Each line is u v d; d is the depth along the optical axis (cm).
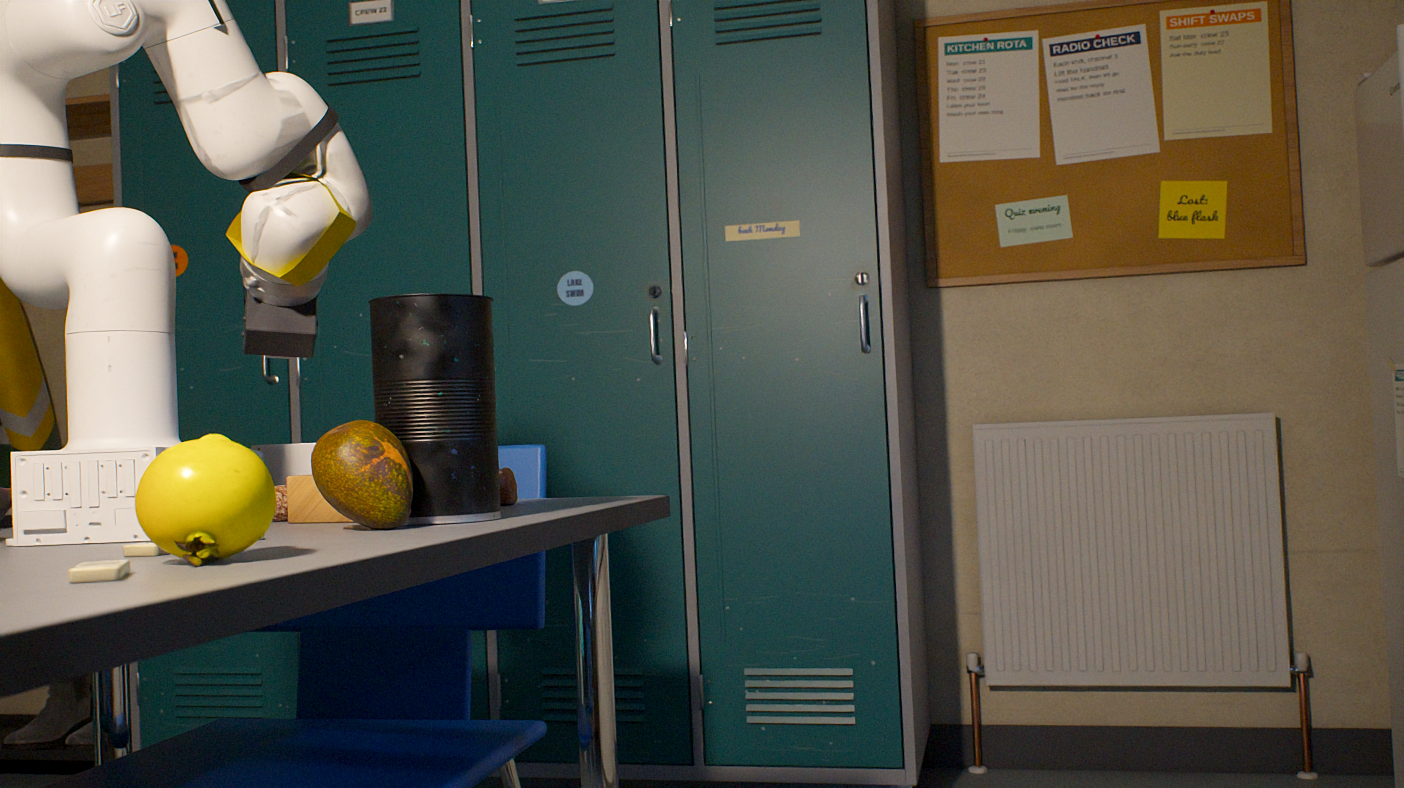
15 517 95.9
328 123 116.9
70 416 101.4
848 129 240.6
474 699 254.7
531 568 154.7
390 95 261.0
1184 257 273.5
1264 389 270.7
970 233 283.3
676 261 247.4
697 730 244.7
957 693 283.3
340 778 126.9
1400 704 231.7
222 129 110.6
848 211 240.3
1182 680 268.4
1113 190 276.9
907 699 236.3
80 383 100.6
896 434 237.6
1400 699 231.5
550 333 252.6
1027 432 276.2
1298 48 270.5
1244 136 271.4
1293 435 269.3
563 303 252.2
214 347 268.6
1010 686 280.8
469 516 105.0
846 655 238.9
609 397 249.8
